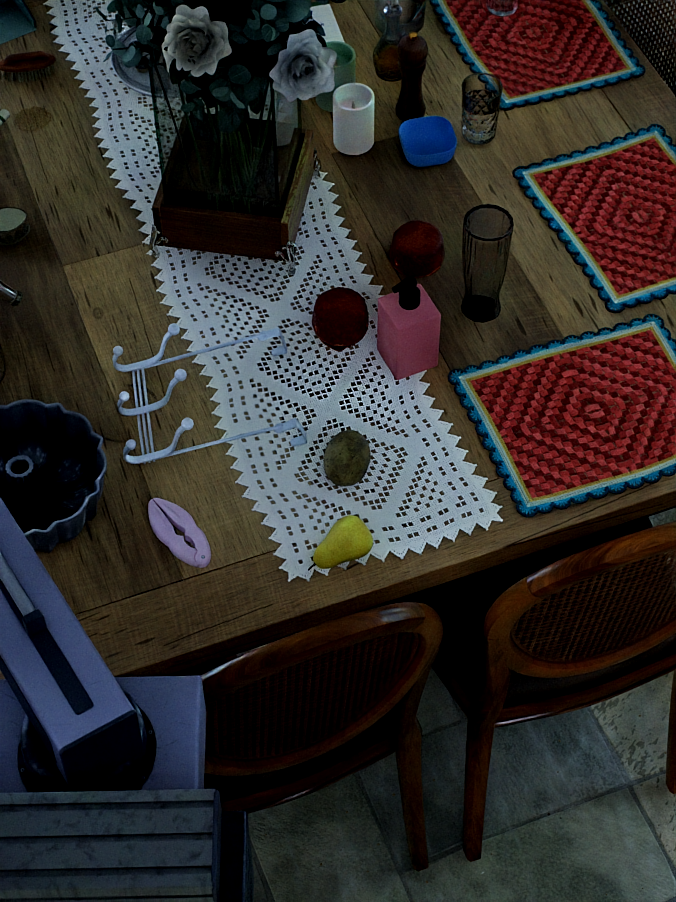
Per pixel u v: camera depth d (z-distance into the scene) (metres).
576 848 3.104
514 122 3.142
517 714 2.836
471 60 3.242
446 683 2.893
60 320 2.848
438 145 3.096
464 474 2.645
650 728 3.252
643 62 3.242
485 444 2.680
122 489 2.634
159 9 2.535
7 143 3.113
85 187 3.042
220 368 2.779
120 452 2.678
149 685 2.012
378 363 2.786
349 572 2.538
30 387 2.760
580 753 3.221
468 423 2.710
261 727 2.734
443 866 3.084
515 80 3.208
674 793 3.167
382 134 3.124
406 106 3.120
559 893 3.051
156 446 2.685
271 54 2.552
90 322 2.845
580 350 2.798
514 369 2.773
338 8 3.346
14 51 3.271
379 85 3.206
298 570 2.538
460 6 3.342
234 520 2.597
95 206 3.013
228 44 2.469
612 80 3.205
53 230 2.977
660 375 2.764
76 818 1.750
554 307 2.861
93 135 3.126
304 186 2.943
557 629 2.560
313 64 2.513
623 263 2.918
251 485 2.636
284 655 2.252
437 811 3.149
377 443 2.686
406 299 2.656
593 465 2.655
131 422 2.714
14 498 2.557
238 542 2.572
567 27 3.301
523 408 2.724
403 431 2.701
